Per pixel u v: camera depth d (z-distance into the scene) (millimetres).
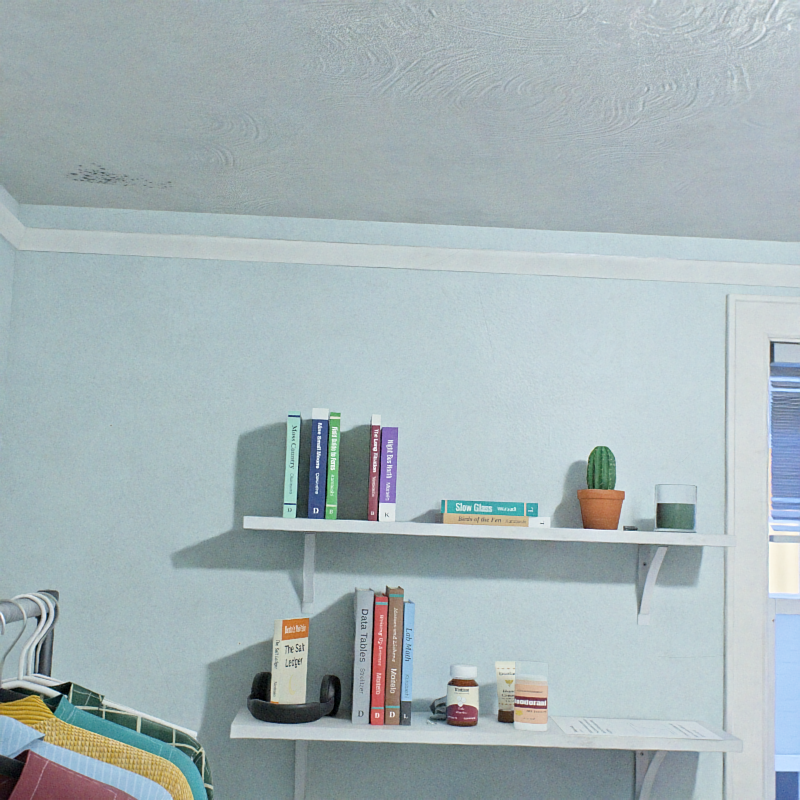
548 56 1640
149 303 2478
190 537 2430
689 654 2455
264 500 2445
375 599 2250
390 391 2484
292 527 2243
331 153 2087
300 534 2442
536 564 2460
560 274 2521
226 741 2389
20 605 1426
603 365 2513
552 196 2294
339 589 2433
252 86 1790
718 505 2492
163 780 1308
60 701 1412
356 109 1869
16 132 2038
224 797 2377
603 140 1969
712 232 2509
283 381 2474
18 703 1317
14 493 2421
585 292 2528
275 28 1583
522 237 2534
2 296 2396
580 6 1485
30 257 2476
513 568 2456
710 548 2482
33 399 2444
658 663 2450
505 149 2032
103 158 2163
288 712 2186
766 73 1671
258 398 2468
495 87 1758
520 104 1822
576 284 2529
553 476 2481
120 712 1506
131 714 1509
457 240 2526
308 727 2166
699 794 2425
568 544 2467
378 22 1553
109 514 2426
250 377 2472
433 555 2451
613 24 1533
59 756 1209
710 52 1607
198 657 2404
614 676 2442
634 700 2439
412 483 2465
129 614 2407
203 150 2097
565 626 2449
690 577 2473
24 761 1137
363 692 2230
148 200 2426
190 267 2491
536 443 2487
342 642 2422
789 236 2518
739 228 2471
